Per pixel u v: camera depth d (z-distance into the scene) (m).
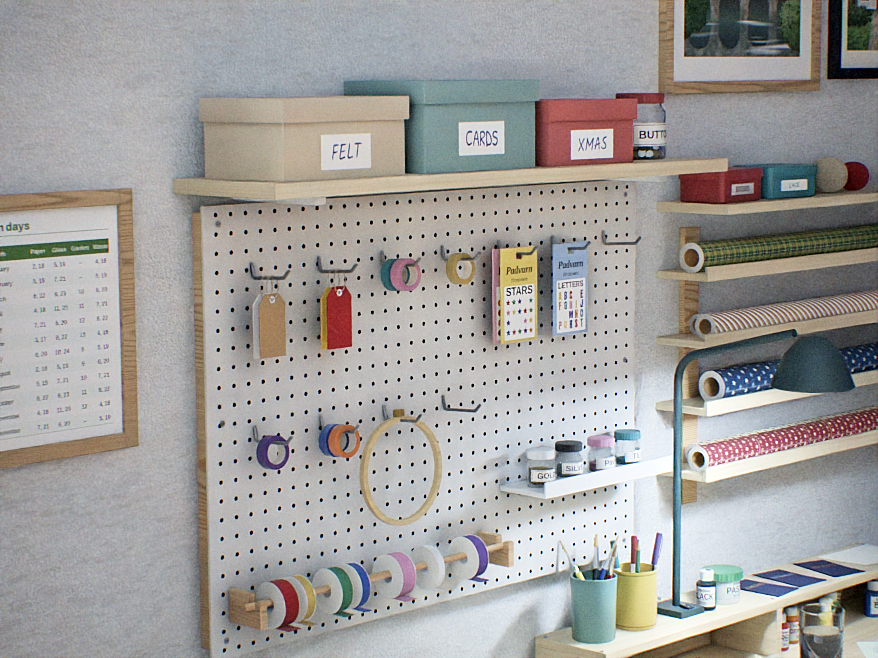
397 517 3.006
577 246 3.179
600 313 3.290
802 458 3.595
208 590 2.788
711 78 3.486
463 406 3.084
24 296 2.554
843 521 3.898
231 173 2.664
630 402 3.361
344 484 2.925
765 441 3.528
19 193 2.549
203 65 2.734
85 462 2.652
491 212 3.093
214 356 2.739
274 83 2.823
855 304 3.682
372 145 2.709
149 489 2.729
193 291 2.752
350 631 3.010
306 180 2.628
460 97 2.809
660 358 3.468
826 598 3.630
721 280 3.392
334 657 2.992
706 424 3.573
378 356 2.952
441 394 3.049
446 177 2.781
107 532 2.686
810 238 3.596
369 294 2.929
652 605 3.298
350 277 2.901
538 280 3.179
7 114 2.527
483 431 3.120
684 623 3.339
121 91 2.644
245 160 2.644
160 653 2.765
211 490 2.754
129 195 2.644
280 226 2.802
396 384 2.982
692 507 3.564
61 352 2.600
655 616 3.311
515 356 3.157
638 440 3.445
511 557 3.089
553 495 3.101
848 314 3.659
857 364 3.710
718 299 3.568
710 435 3.584
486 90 2.844
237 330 2.763
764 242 3.503
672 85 3.402
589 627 3.220
